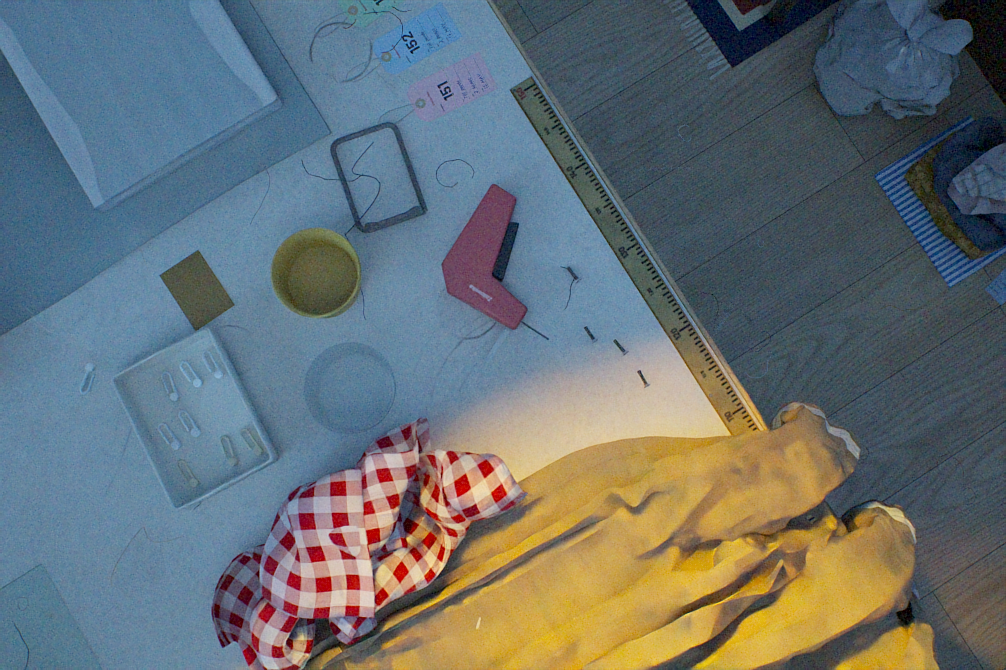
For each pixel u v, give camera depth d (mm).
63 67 1007
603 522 977
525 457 997
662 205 1947
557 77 1972
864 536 964
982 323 1929
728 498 967
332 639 962
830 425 1157
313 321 1009
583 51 1979
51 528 984
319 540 893
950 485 1894
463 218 1022
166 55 1008
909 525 1132
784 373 1914
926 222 1941
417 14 1045
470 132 1032
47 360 1002
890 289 1934
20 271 1011
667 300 1013
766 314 1926
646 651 935
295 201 1022
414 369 1005
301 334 1007
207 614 977
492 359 1007
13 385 999
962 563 1879
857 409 1908
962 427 1907
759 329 1923
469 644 973
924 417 1908
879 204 1952
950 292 1934
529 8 1987
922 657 949
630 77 1974
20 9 1014
